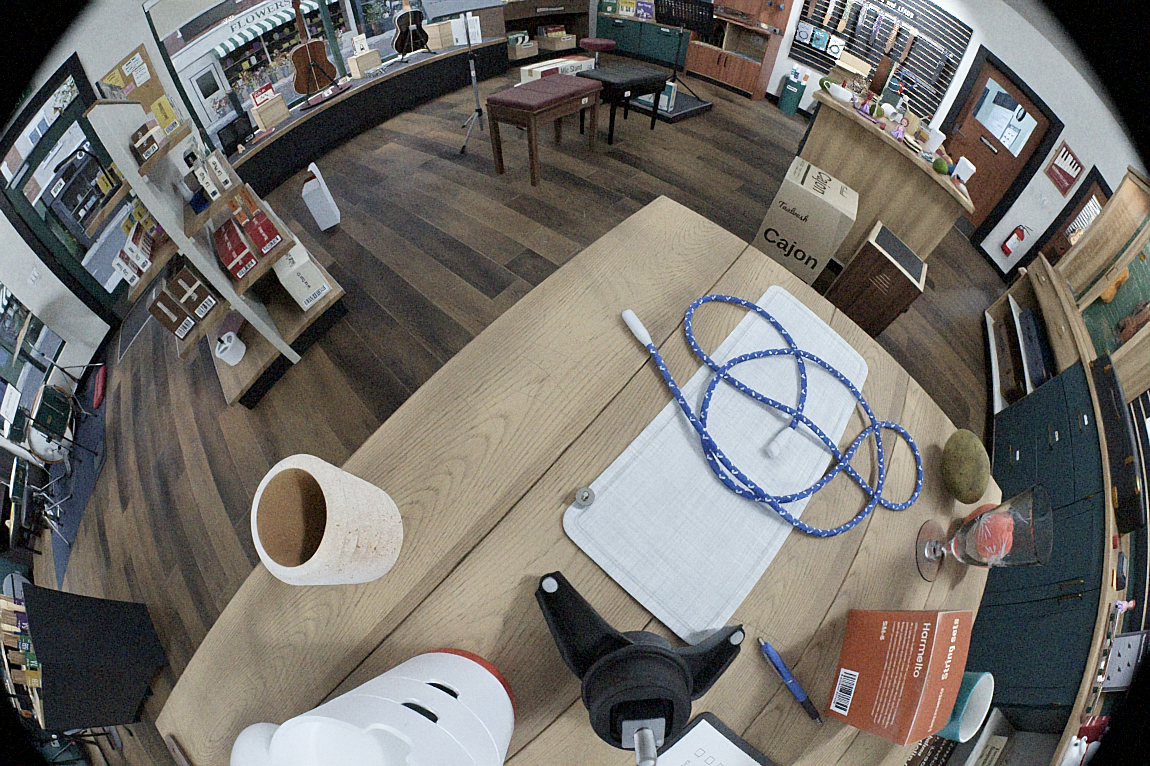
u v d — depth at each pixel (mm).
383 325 1347
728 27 2068
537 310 375
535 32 2956
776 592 261
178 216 580
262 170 1750
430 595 264
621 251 413
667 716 157
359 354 1293
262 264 905
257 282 1335
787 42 2027
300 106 1892
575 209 1626
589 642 215
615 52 3182
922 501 285
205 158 858
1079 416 403
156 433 1138
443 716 126
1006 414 969
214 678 198
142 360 1346
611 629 199
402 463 309
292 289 1115
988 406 1206
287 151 1816
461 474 306
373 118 2223
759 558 271
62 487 882
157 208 447
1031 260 1385
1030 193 958
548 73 1780
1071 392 476
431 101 2453
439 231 1573
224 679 200
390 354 1290
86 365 1144
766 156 2029
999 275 1878
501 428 323
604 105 2270
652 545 279
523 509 295
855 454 311
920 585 246
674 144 1984
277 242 936
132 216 525
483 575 272
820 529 277
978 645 530
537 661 245
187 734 146
